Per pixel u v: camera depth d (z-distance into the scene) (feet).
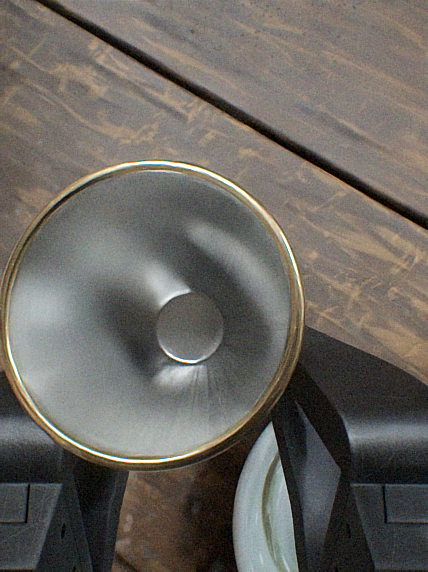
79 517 0.258
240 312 0.303
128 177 0.230
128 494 0.588
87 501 0.324
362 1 0.664
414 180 0.615
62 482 0.229
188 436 0.218
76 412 0.227
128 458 0.205
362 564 0.214
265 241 0.224
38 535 0.207
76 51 0.699
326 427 0.262
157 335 0.352
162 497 0.583
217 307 0.351
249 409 0.206
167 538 0.575
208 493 0.578
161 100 0.673
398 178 0.618
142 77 0.682
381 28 0.655
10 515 0.215
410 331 0.586
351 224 0.616
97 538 0.318
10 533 0.208
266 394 0.203
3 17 0.721
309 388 0.291
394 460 0.228
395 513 0.218
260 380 0.220
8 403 0.244
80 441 0.209
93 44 0.698
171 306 0.355
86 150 0.671
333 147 0.634
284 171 0.637
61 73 0.696
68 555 0.243
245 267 0.264
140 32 0.692
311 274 0.610
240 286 0.287
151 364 0.320
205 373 0.310
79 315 0.271
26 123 0.688
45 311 0.245
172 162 0.225
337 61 0.653
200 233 0.272
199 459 0.201
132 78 0.683
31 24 0.714
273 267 0.226
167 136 0.662
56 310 0.253
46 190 0.667
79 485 0.333
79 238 0.251
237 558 0.487
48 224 0.230
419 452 0.229
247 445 0.583
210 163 0.649
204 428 0.220
